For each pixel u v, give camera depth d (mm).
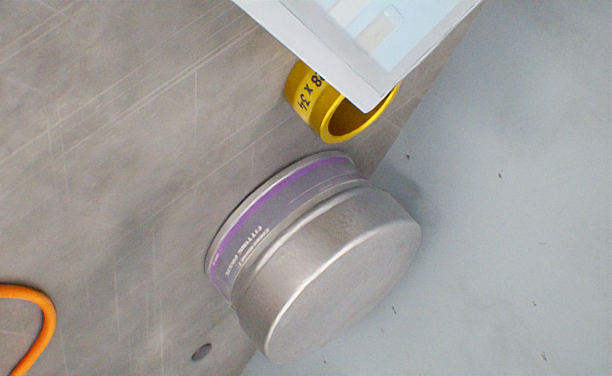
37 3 342
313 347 535
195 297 534
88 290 472
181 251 497
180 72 409
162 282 505
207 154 456
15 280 434
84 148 405
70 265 450
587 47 490
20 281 437
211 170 467
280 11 336
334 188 501
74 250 445
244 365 625
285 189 497
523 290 524
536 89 506
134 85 398
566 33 494
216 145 456
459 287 544
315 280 484
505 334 533
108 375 534
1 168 384
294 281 484
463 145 531
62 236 433
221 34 408
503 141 519
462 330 546
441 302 550
